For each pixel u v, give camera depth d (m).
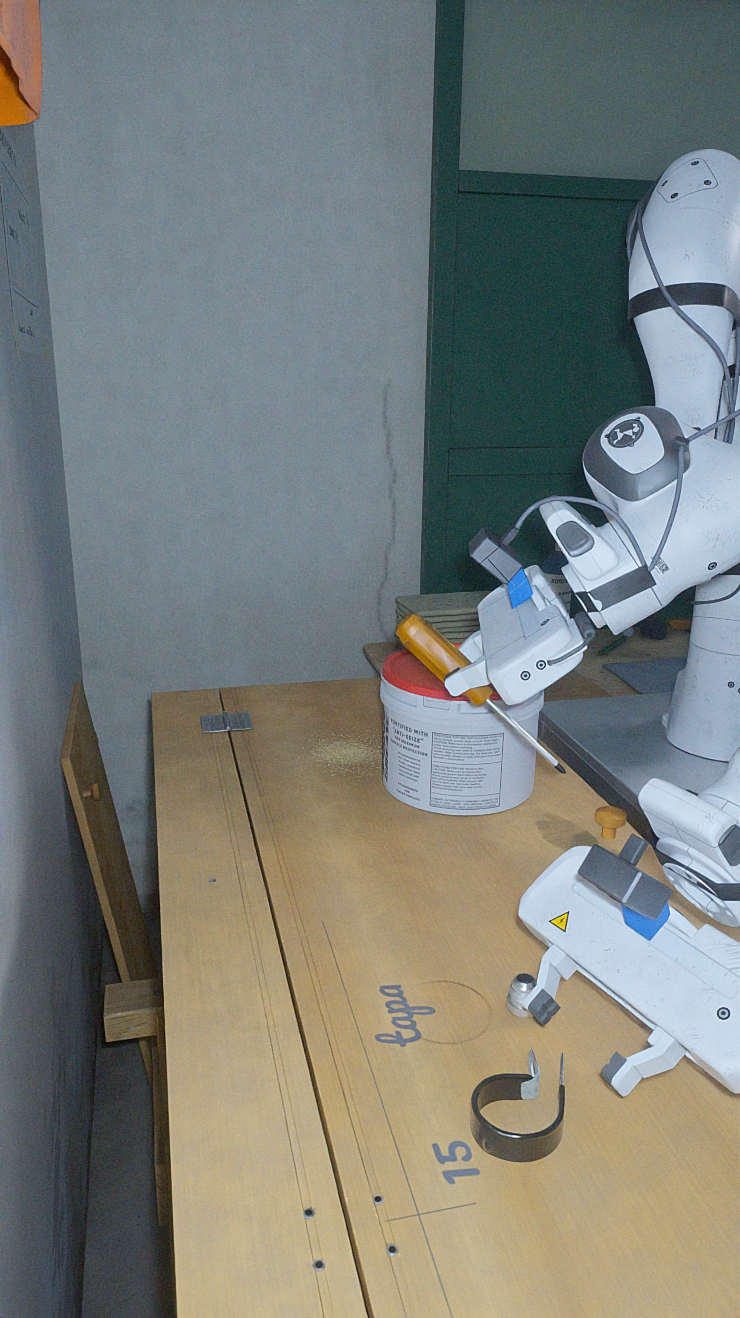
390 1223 0.545
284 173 1.861
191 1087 0.646
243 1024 0.707
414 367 2.035
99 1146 1.613
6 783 0.979
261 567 2.092
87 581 2.014
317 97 1.833
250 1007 0.725
